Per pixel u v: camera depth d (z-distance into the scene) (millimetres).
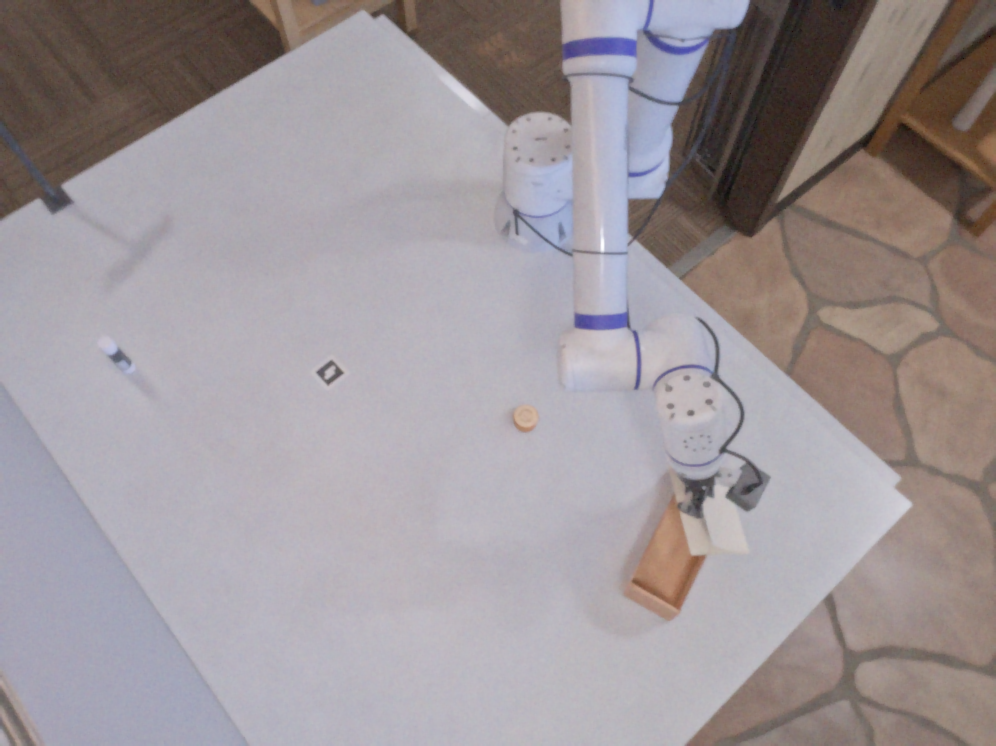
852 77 2374
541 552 1658
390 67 2208
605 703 1539
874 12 2097
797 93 2305
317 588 1622
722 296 2772
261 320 1876
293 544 1659
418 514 1688
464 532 1673
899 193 2965
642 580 1634
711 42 3270
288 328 1868
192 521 1676
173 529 1669
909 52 2575
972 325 2737
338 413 1781
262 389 1803
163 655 1421
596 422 1780
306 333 1863
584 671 1563
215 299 1898
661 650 1581
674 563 1649
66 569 1275
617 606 1615
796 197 2933
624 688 1551
